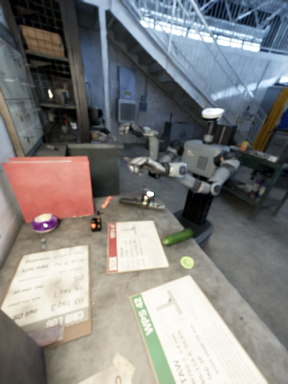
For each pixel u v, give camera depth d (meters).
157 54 3.714
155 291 0.549
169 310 0.503
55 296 0.514
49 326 0.451
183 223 1.660
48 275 0.570
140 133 0.992
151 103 5.230
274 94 6.455
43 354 0.403
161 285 0.568
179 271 0.623
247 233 1.979
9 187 0.749
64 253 0.651
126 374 0.391
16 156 0.880
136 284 0.567
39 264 0.603
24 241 0.696
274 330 1.143
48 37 1.249
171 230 0.822
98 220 0.789
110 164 1.819
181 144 1.296
